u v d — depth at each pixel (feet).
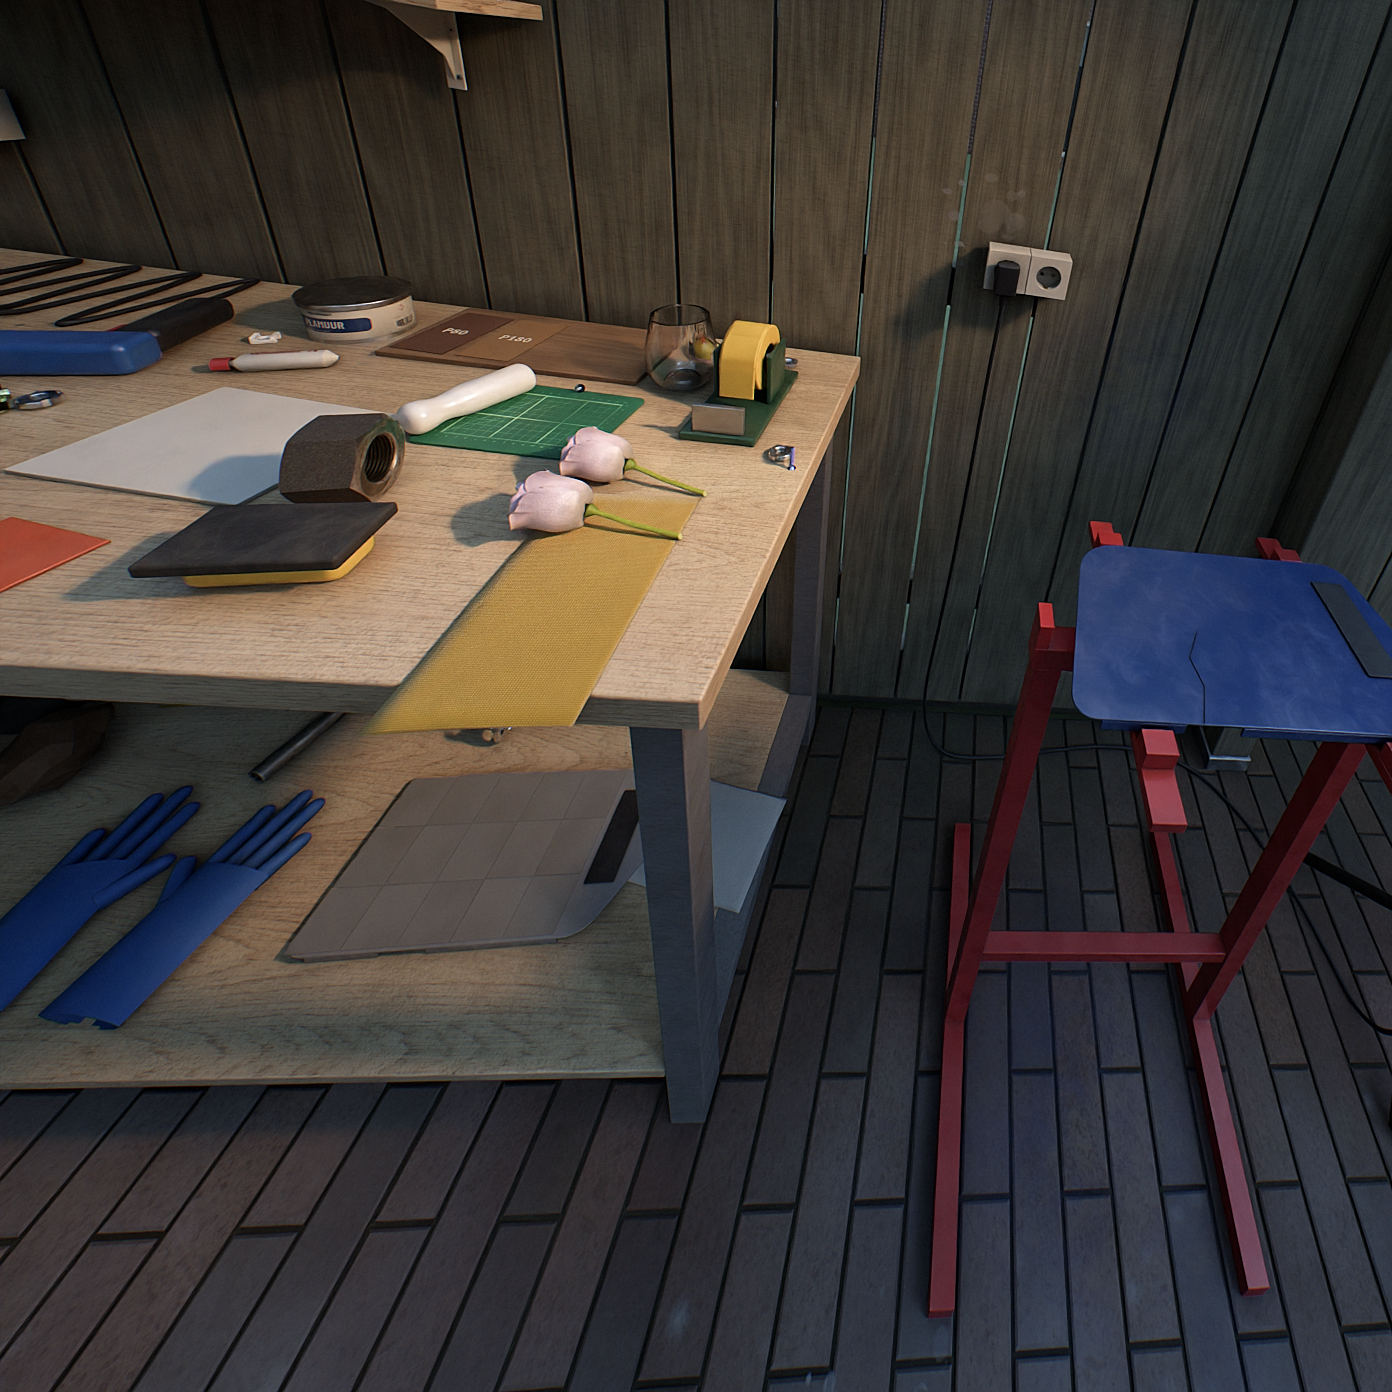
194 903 2.531
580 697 1.439
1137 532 3.906
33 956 2.343
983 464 3.627
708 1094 2.591
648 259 3.030
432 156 2.784
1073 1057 2.974
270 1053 2.280
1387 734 1.818
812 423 2.615
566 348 2.771
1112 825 3.957
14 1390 1.919
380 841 2.839
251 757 3.080
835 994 3.030
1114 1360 2.283
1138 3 2.726
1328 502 3.505
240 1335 2.062
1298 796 2.539
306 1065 2.270
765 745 3.550
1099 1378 2.247
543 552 1.782
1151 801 1.595
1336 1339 2.403
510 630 1.554
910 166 2.933
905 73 2.772
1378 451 3.386
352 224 2.876
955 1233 2.415
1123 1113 2.839
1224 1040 3.122
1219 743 4.294
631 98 2.744
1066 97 2.856
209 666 1.366
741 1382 2.127
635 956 2.677
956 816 3.833
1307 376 3.536
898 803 3.841
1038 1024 3.056
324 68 2.622
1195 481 3.777
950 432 3.526
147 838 2.706
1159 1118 2.843
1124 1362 2.283
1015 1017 3.064
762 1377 2.142
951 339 3.298
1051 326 3.312
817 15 2.662
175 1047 2.256
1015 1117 2.771
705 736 1.857
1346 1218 2.676
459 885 2.750
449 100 2.700
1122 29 2.763
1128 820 3.982
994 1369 2.226
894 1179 2.562
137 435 1.904
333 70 2.627
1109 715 1.718
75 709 2.944
